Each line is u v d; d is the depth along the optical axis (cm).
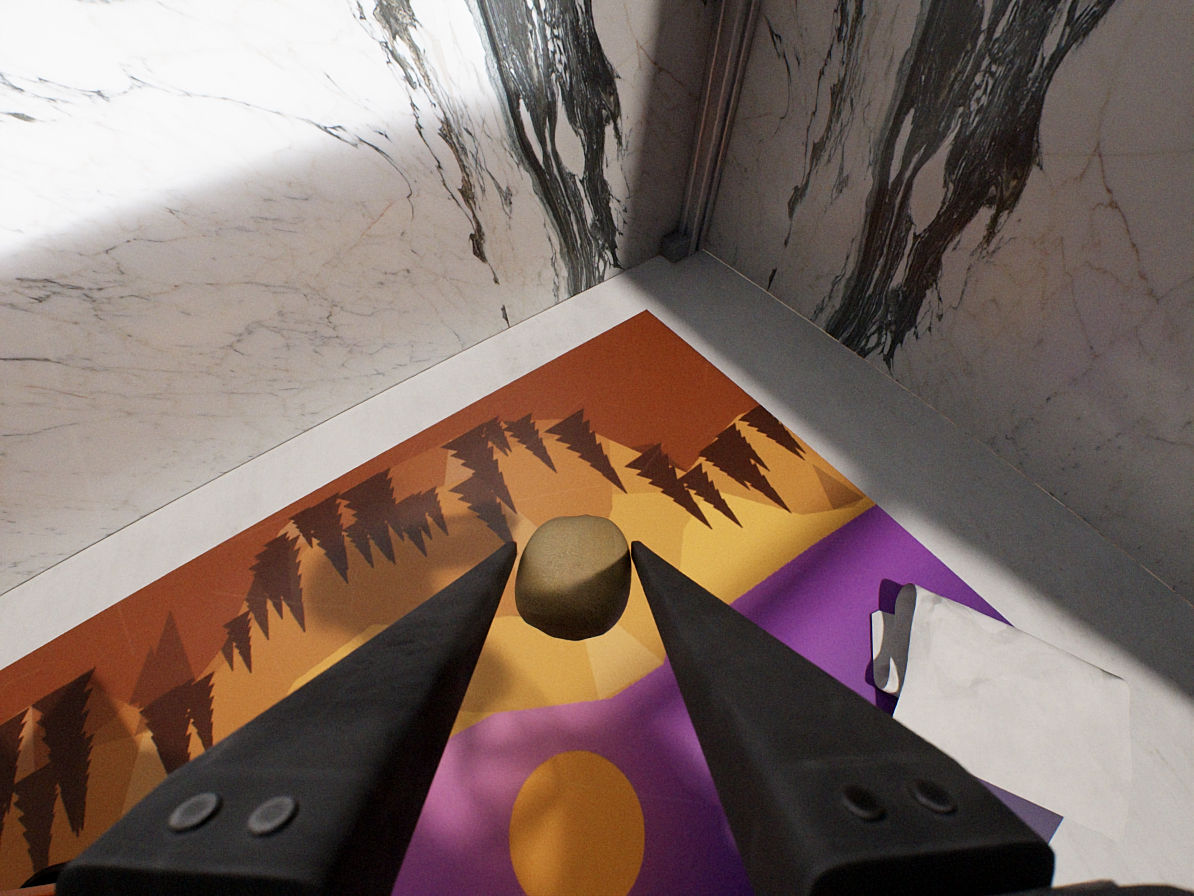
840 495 36.6
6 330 23.2
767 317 49.2
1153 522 30.6
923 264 35.7
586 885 23.7
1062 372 31.2
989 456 38.6
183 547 35.8
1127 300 26.0
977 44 25.6
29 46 17.0
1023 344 32.5
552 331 48.8
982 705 26.5
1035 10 22.6
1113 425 30.0
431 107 28.9
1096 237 25.8
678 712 28.4
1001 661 27.5
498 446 40.2
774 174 42.6
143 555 35.4
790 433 40.2
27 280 22.3
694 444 39.8
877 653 29.7
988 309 33.3
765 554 34.1
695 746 27.3
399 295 37.9
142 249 24.8
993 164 28.3
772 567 33.5
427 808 25.9
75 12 17.1
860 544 34.3
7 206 19.9
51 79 18.1
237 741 5.3
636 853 24.5
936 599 29.6
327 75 24.4
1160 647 29.3
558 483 38.0
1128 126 22.1
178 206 24.4
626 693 29.1
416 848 24.8
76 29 17.5
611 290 52.4
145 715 28.7
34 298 23.1
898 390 43.1
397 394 44.3
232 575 34.1
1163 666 28.6
